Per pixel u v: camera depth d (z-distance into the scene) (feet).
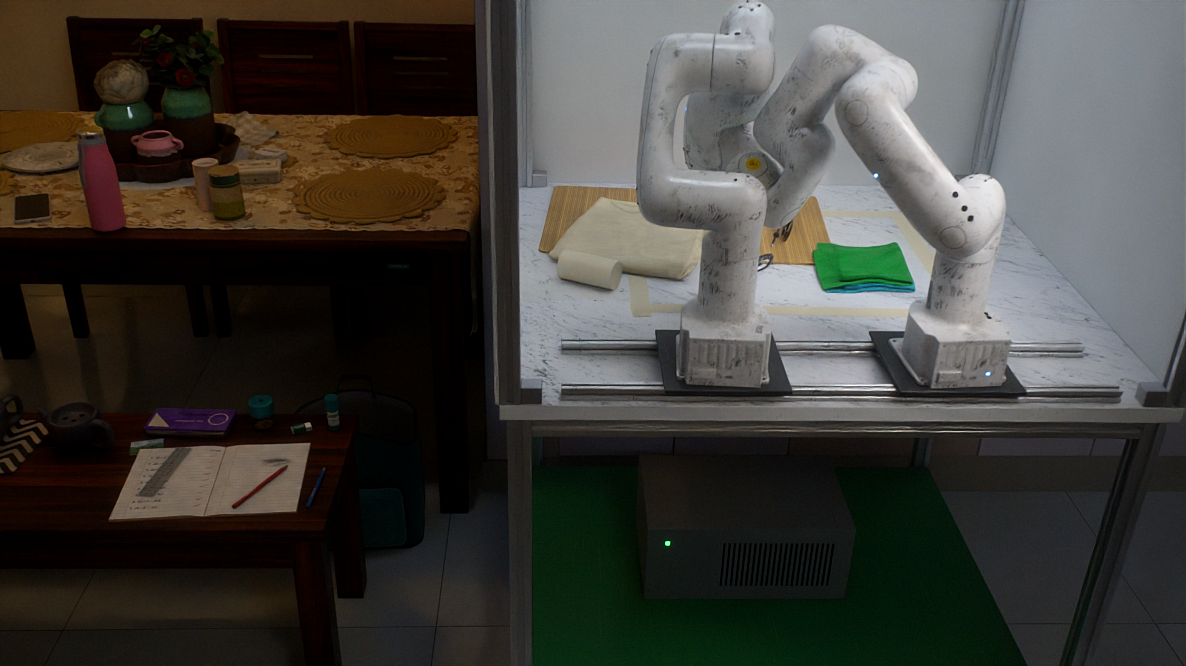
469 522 9.111
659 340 5.491
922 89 7.352
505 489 9.469
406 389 10.904
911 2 7.082
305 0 11.909
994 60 7.235
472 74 11.844
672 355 5.362
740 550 7.080
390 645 7.886
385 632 7.997
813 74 4.977
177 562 6.835
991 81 7.265
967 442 9.348
